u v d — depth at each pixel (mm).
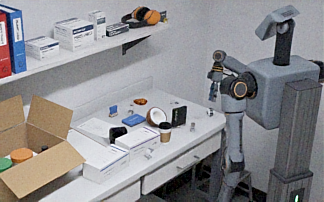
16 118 2497
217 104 3804
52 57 2468
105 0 2858
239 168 2420
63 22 2573
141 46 3188
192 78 3688
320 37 3145
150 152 2570
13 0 2431
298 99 2276
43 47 2412
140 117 2934
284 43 2366
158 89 3437
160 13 3216
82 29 2535
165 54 3384
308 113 2337
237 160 2400
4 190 2189
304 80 2351
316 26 3140
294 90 2277
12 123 2485
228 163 2406
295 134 2352
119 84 3141
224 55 2944
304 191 2510
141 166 2530
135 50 3158
